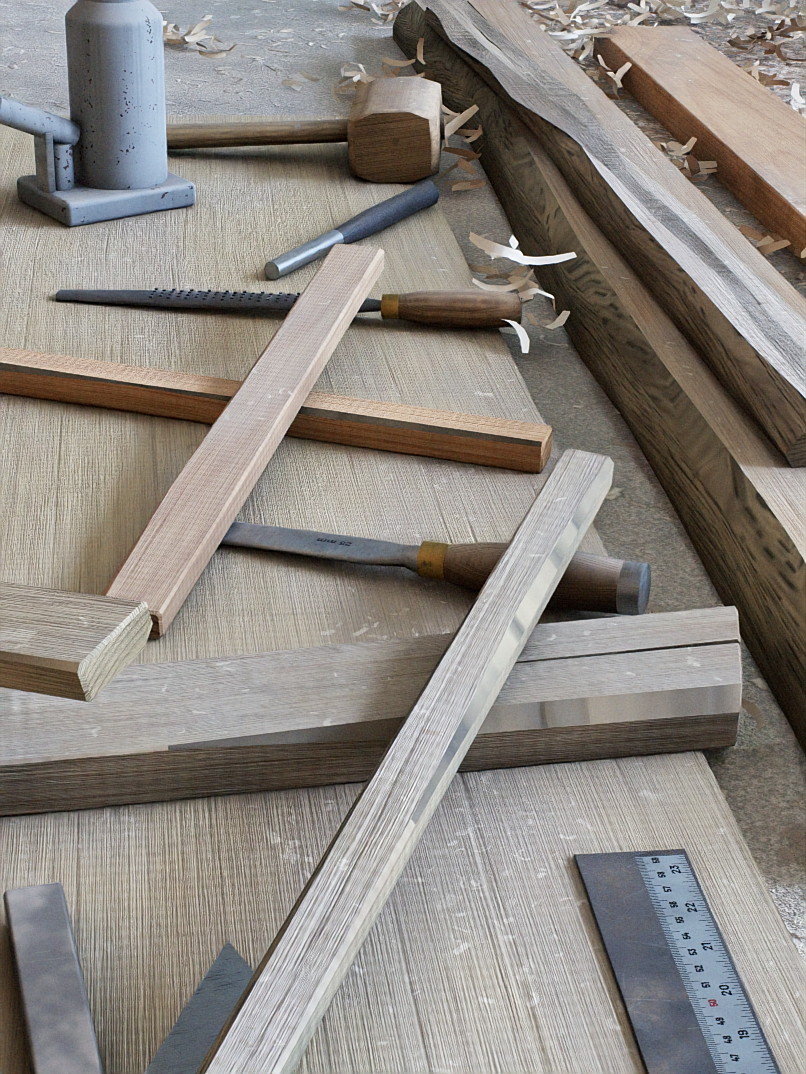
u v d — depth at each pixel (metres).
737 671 0.863
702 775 0.836
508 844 0.784
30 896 0.713
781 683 0.915
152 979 0.699
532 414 1.208
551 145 1.642
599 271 1.363
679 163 1.767
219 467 1.046
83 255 1.471
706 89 1.952
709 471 1.073
